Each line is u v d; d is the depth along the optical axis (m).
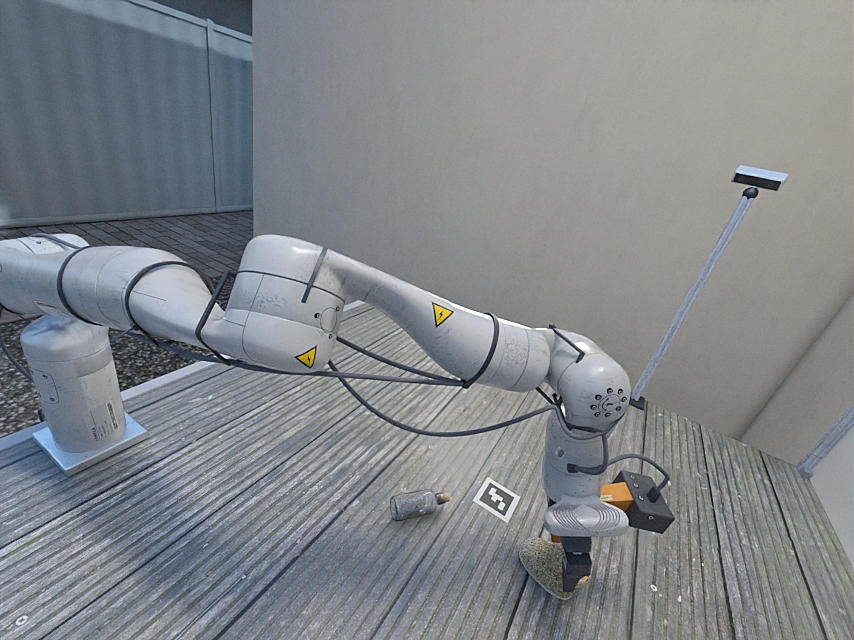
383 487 0.676
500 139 1.536
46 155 3.063
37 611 0.436
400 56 1.627
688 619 0.580
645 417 1.046
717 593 0.628
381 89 1.715
